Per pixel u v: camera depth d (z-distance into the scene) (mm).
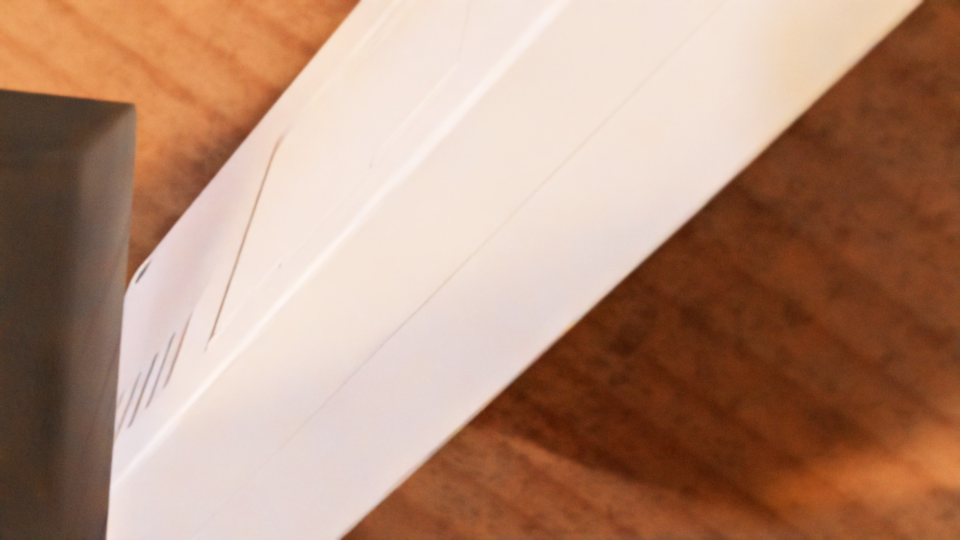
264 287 196
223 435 200
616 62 162
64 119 107
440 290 182
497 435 283
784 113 161
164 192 266
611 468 283
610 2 158
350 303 185
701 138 165
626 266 175
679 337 265
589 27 160
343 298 185
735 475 279
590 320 266
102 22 249
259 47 247
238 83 252
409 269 181
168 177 264
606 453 281
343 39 234
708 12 157
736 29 157
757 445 275
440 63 184
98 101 117
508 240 176
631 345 267
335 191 193
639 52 160
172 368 215
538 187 172
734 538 287
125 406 226
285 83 250
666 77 162
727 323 261
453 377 188
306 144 219
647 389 272
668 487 283
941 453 269
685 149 166
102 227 110
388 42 211
